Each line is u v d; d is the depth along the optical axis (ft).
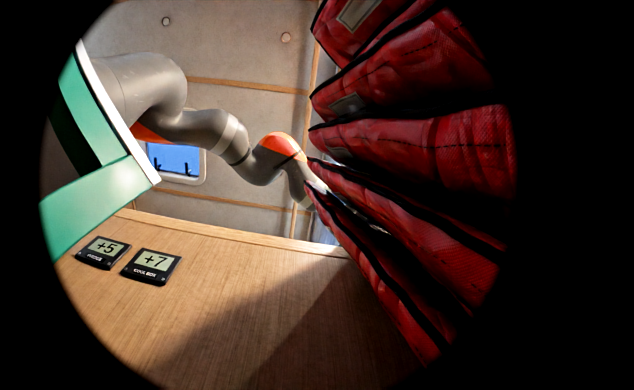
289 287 0.969
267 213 5.343
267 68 4.053
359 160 0.625
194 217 5.621
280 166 2.357
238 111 4.431
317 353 0.704
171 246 1.102
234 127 2.046
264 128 4.517
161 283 0.873
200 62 4.112
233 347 0.692
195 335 0.708
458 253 0.237
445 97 0.341
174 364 0.600
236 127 2.062
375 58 0.417
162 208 5.620
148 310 0.759
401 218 0.341
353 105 0.612
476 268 0.210
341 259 1.182
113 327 0.657
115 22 3.867
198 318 0.771
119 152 0.605
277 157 2.337
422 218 0.295
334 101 0.676
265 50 3.928
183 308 0.798
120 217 1.251
